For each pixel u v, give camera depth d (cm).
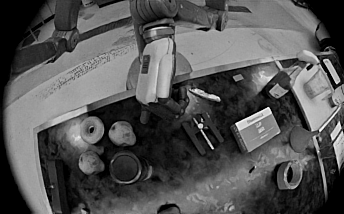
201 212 41.0
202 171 45.5
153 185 43.3
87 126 45.1
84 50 161.5
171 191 43.0
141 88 31.9
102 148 46.0
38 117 128.4
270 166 46.6
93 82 145.9
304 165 46.7
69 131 46.9
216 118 51.6
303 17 264.9
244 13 209.0
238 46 174.5
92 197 40.1
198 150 46.1
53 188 35.4
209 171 45.6
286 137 50.6
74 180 41.3
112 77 148.7
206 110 52.4
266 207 41.3
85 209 37.8
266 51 177.6
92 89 143.1
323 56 76.0
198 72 57.5
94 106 50.7
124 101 51.9
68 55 158.8
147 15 26.3
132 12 26.5
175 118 35.0
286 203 41.4
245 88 56.5
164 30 27.4
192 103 53.0
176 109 31.5
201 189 43.6
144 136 48.3
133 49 162.5
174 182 44.0
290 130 51.7
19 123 122.8
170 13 26.4
